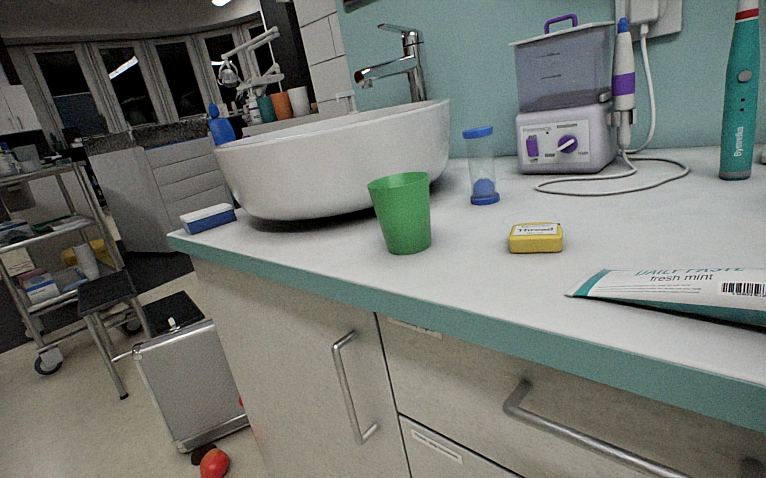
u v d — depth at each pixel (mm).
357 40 1011
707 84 597
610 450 266
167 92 7062
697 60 595
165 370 1091
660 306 266
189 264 3034
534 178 643
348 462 643
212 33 7171
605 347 251
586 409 309
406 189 417
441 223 526
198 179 3530
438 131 599
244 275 663
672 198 452
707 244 341
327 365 575
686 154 603
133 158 3117
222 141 6417
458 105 885
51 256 2653
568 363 273
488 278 361
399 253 450
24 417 1586
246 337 759
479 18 789
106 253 2609
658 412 272
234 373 889
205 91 7396
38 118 5975
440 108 596
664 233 376
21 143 5543
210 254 657
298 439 761
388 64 771
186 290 2539
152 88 6959
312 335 574
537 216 482
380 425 533
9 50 5698
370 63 1009
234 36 7220
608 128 599
